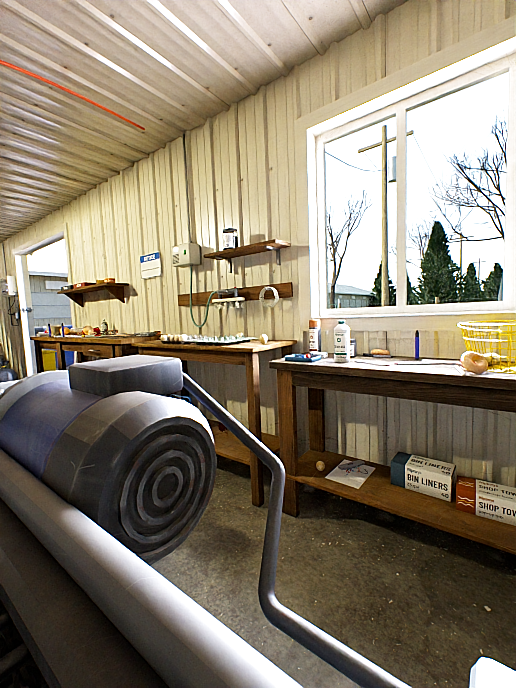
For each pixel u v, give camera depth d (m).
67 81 1.793
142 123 2.210
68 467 0.202
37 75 1.590
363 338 1.680
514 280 1.334
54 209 3.810
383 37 1.477
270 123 1.900
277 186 1.908
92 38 1.527
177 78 1.807
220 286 2.281
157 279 2.736
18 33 1.483
